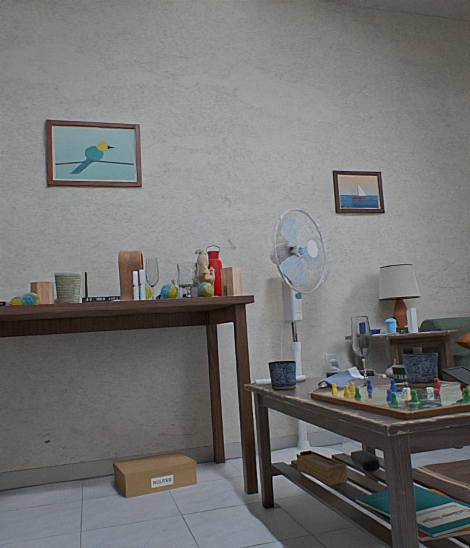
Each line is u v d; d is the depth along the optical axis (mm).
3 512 1823
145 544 1466
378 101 2899
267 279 2568
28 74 2376
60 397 2227
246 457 1862
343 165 2779
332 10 2896
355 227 2748
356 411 1104
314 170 2726
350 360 2635
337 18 2898
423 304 2801
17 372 2193
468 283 2903
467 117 3062
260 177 2633
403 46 3000
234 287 1966
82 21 2482
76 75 2438
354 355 2573
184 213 2494
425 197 2900
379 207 2791
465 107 3068
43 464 2173
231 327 2483
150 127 2505
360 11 2948
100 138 2415
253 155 2639
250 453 1868
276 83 2733
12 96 2342
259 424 1726
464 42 3134
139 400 2317
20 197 2292
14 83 2352
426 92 3002
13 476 2128
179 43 2608
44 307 1713
